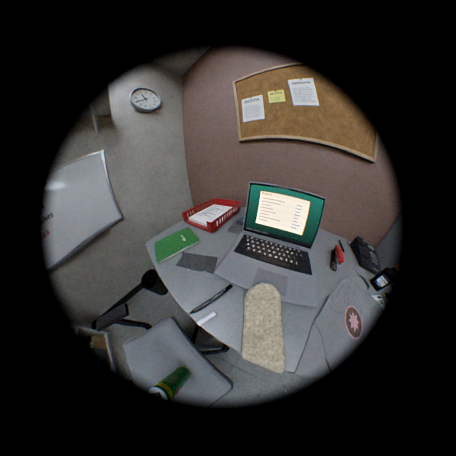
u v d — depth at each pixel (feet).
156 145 1.470
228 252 0.949
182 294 0.580
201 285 0.672
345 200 0.564
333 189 0.696
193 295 0.583
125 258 1.601
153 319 1.251
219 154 1.818
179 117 1.368
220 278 0.733
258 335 0.260
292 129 0.623
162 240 1.192
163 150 1.736
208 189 2.680
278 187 0.849
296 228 0.826
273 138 0.943
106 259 1.015
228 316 0.430
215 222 1.311
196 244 1.158
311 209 0.673
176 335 0.544
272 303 0.432
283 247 0.899
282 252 0.841
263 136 1.006
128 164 1.103
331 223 0.941
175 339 0.480
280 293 0.478
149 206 2.112
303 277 0.521
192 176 2.794
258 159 1.410
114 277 1.172
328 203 0.875
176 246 1.077
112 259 1.195
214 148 1.777
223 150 1.697
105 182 0.742
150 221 2.265
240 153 1.539
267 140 1.055
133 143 0.907
